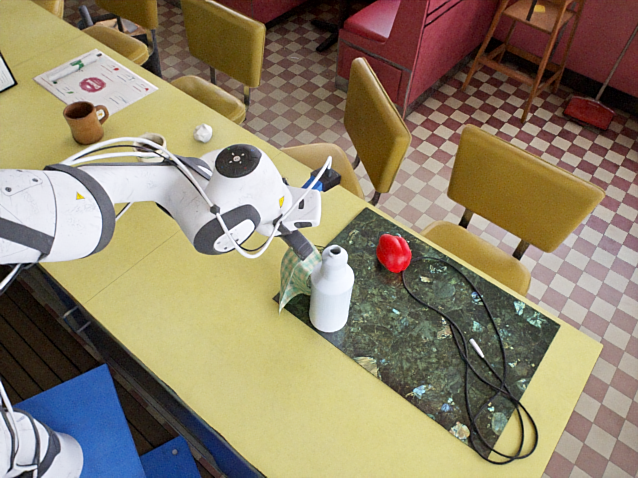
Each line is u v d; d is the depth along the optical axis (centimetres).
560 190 137.5
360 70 164.8
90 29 234.2
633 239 252.5
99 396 109.0
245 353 105.3
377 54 284.2
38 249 53.1
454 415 98.5
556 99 325.3
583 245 248.6
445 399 100.4
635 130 308.7
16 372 195.7
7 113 150.8
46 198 54.3
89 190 58.8
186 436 171.6
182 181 77.1
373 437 95.5
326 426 96.5
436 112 310.9
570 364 106.7
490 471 92.4
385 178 159.0
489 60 303.7
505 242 247.7
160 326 108.3
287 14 372.1
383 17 291.3
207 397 99.0
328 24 362.7
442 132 298.9
